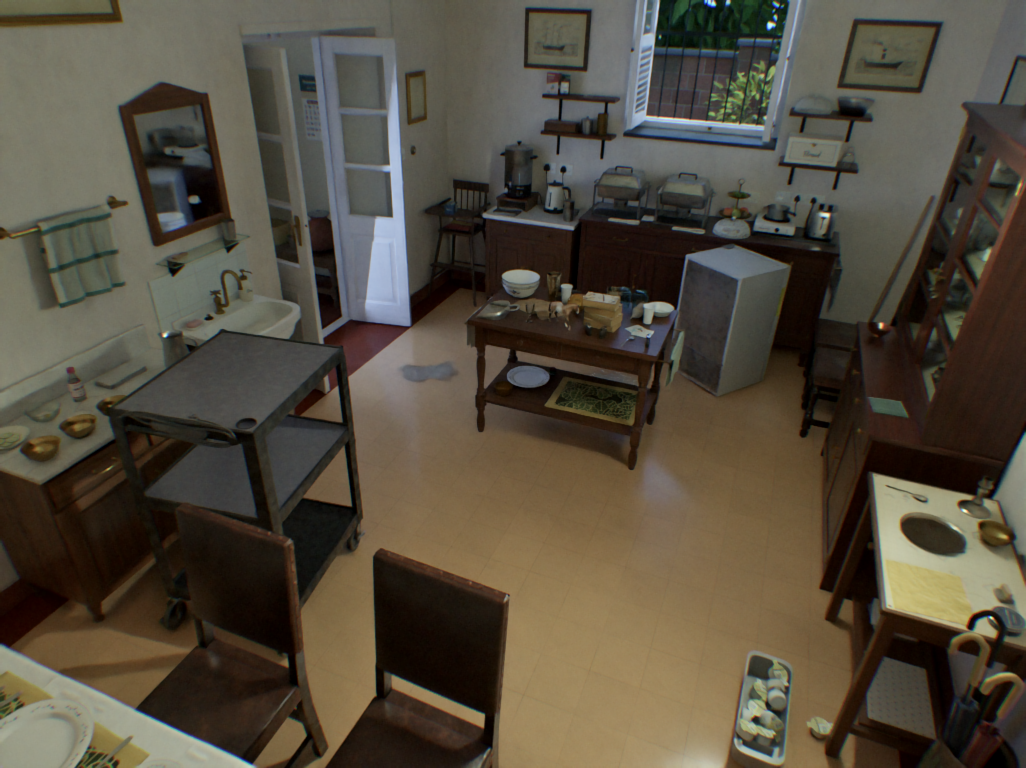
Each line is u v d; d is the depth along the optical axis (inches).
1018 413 95.34
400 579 72.04
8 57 96.16
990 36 160.31
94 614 110.66
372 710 80.19
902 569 84.95
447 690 75.43
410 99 196.11
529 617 114.69
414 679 77.30
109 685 101.87
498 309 151.38
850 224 190.27
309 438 112.95
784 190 192.61
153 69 117.87
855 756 94.95
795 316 187.97
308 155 214.67
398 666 77.39
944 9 161.18
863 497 110.14
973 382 95.67
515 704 100.67
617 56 192.80
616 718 99.10
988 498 97.72
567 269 208.95
